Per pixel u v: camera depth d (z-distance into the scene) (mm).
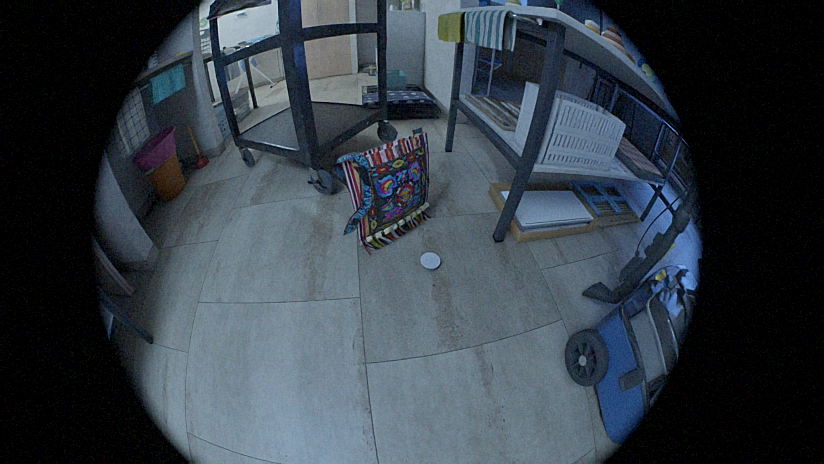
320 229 855
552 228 836
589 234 848
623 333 327
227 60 654
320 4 1948
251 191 1024
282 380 503
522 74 3007
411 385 515
